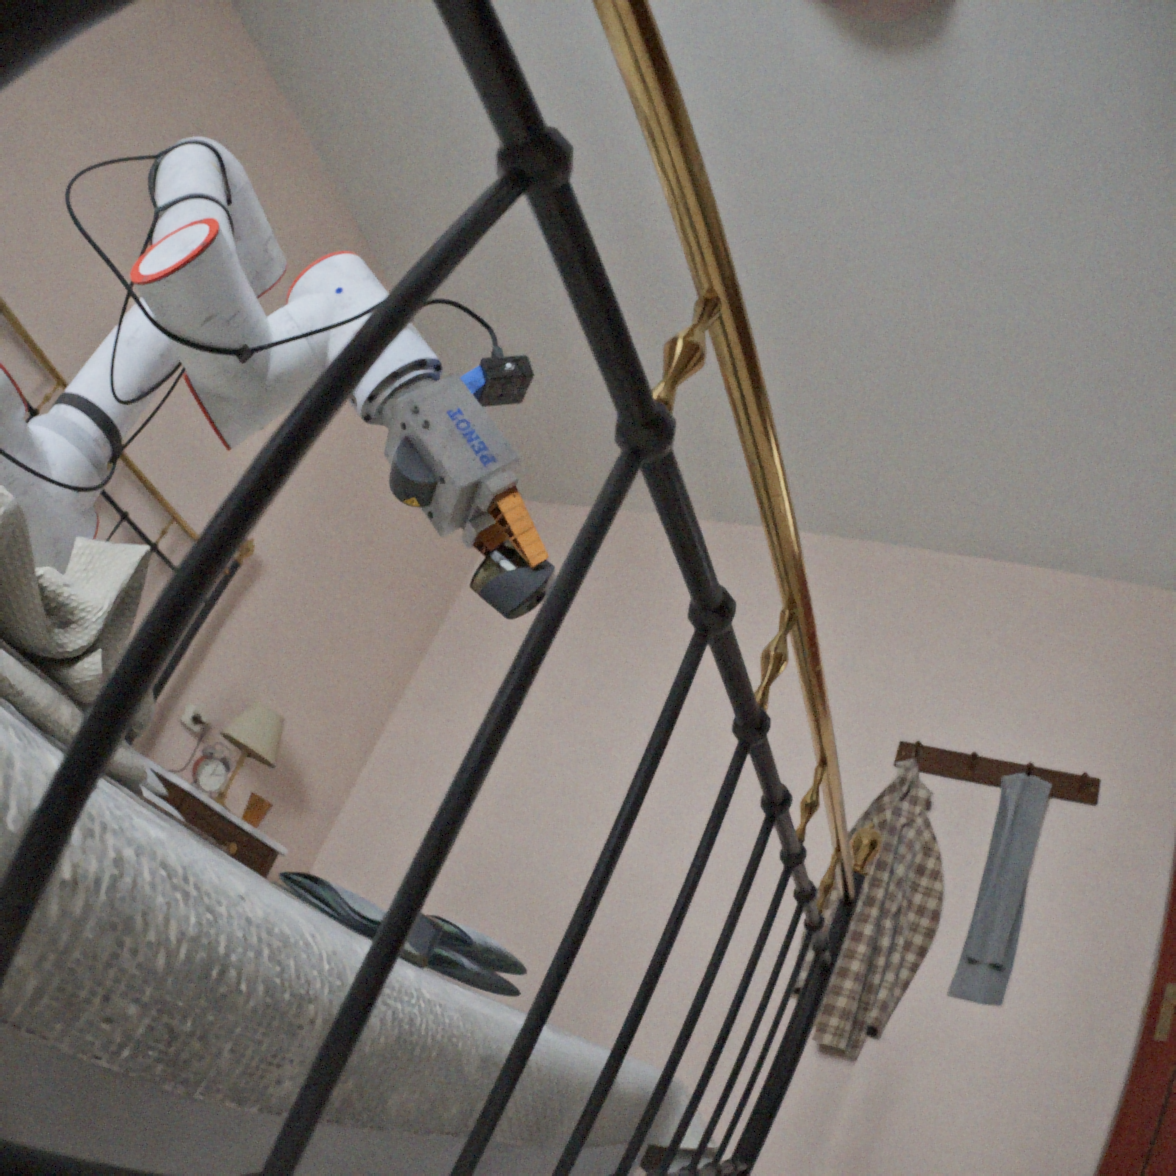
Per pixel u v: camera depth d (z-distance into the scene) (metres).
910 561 2.832
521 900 2.598
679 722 2.793
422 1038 0.492
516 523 0.598
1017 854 2.034
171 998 0.304
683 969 2.287
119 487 2.046
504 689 0.306
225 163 0.771
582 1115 0.451
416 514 3.196
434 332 2.983
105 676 0.617
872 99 1.570
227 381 0.587
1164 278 1.525
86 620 0.565
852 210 1.871
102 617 0.571
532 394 3.072
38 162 1.541
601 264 0.302
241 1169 0.364
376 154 2.312
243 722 2.394
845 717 2.584
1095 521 2.310
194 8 1.768
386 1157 0.486
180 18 1.742
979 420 2.246
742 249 2.139
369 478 2.939
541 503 3.663
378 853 2.885
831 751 0.816
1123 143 1.308
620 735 2.843
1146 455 1.993
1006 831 2.054
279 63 2.067
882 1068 1.903
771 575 3.013
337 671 2.948
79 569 0.596
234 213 0.814
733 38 1.582
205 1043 0.320
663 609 3.094
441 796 2.942
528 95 0.242
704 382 2.654
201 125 1.961
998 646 2.515
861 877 1.266
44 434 0.664
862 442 2.560
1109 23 1.079
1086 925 1.896
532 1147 0.688
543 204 0.274
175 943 0.307
